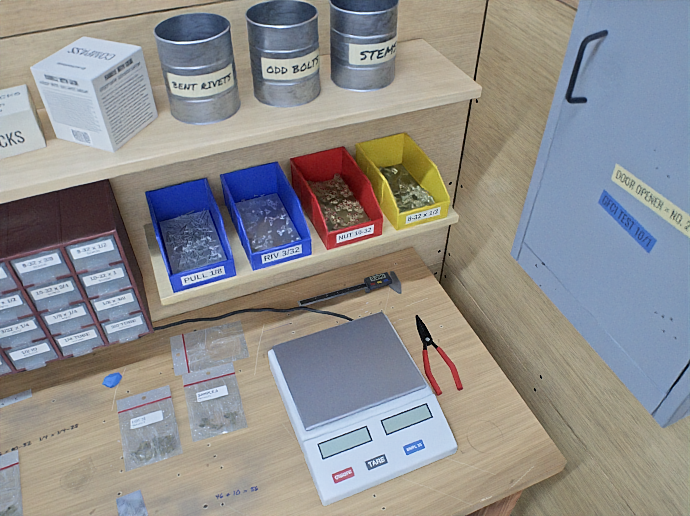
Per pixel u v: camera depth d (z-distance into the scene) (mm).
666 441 874
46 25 760
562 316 1050
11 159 731
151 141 759
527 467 969
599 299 798
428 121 1138
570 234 821
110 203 890
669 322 687
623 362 786
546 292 917
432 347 1155
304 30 756
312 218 1020
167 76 754
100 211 877
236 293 1250
